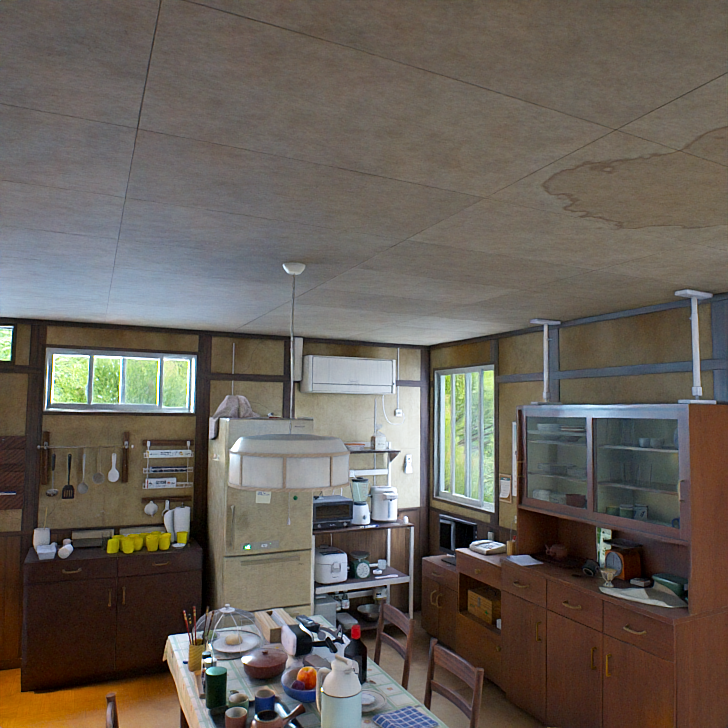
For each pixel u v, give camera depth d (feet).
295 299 10.884
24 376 13.516
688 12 2.893
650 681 8.879
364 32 3.132
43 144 4.495
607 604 9.727
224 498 13.135
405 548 17.531
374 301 10.991
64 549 12.440
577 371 12.698
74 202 5.797
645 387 11.120
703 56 3.258
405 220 6.289
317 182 5.260
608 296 10.193
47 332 13.787
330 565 14.951
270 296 10.620
